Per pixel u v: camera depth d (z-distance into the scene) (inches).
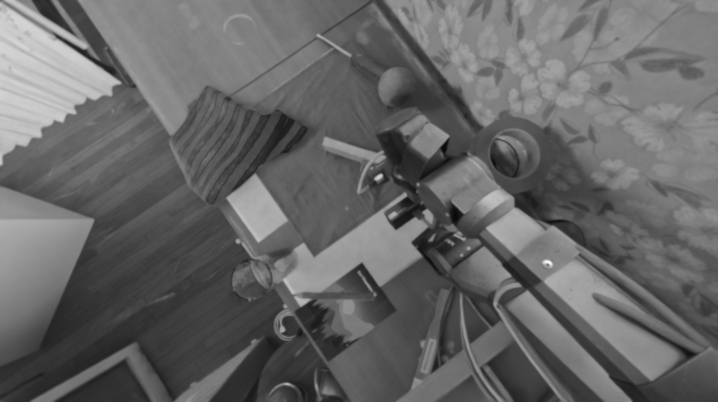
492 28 14.47
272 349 47.82
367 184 14.21
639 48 9.68
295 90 19.91
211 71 20.05
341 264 18.94
